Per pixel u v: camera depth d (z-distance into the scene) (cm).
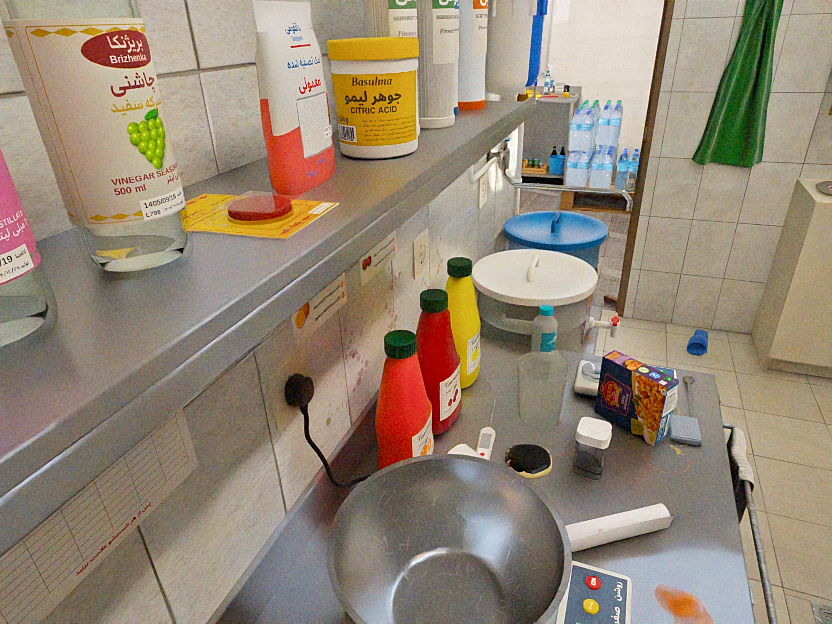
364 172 54.8
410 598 64.8
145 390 23.0
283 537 76.4
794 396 249.8
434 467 70.1
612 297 337.1
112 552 50.0
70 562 45.8
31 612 43.1
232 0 54.3
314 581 77.7
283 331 71.0
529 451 97.4
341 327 86.3
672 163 274.6
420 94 74.2
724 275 289.6
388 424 85.2
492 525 68.5
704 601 73.5
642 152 281.6
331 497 89.1
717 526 84.0
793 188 261.3
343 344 87.8
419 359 97.8
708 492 90.0
